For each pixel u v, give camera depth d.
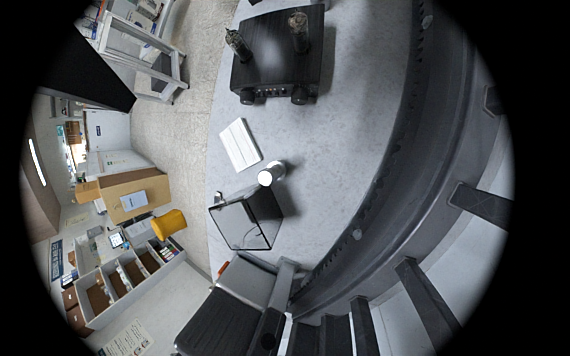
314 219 0.174
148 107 1.243
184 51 0.778
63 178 1.191
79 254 0.808
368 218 0.087
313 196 0.165
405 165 0.061
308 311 0.130
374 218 0.079
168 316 0.959
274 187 0.186
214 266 0.365
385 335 0.097
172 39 0.795
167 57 0.652
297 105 0.141
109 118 1.235
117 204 0.807
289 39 0.088
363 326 0.053
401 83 0.083
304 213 0.178
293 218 0.187
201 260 1.697
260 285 0.201
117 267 1.035
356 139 0.125
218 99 0.183
